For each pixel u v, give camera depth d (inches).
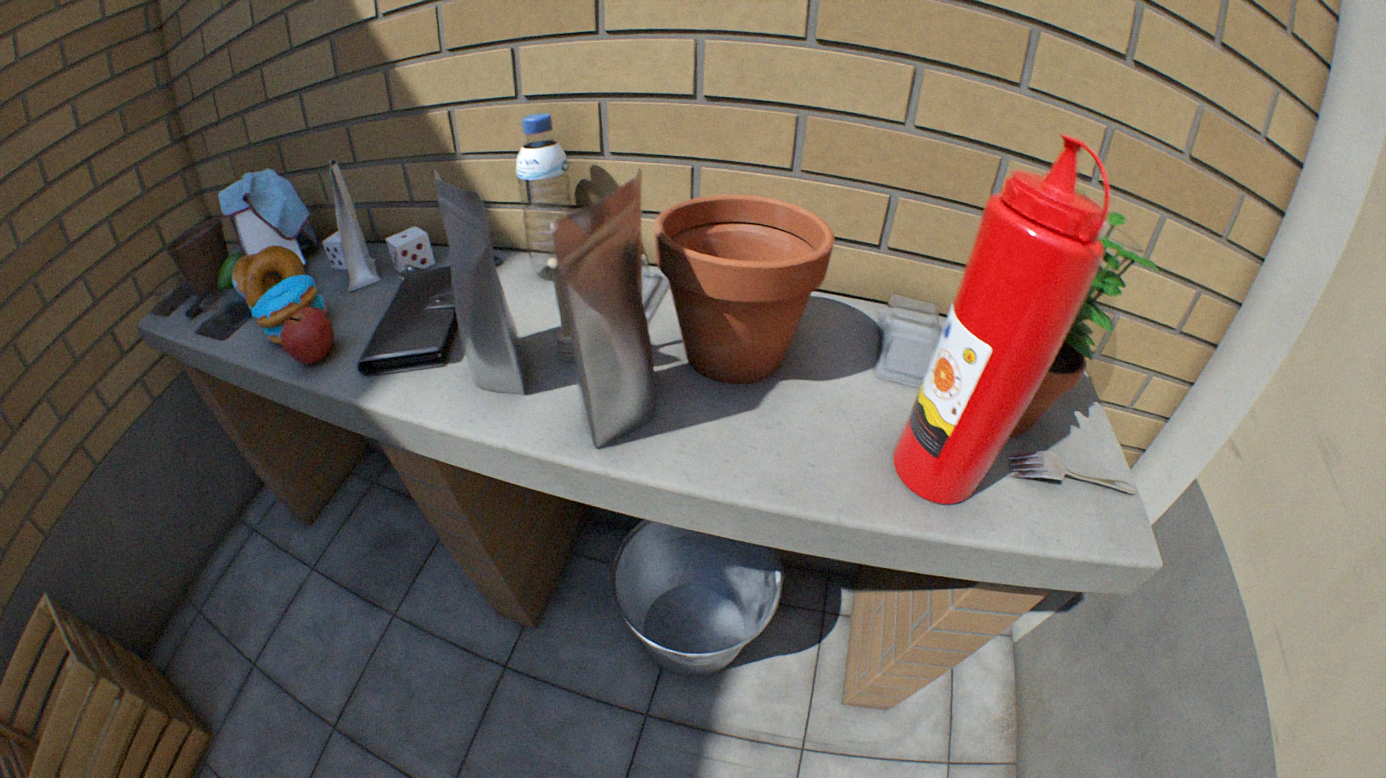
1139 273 17.84
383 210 26.55
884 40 15.40
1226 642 13.12
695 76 18.39
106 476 22.52
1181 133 12.94
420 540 41.17
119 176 19.26
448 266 23.31
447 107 21.25
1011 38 13.67
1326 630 7.28
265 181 22.04
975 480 13.61
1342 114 6.44
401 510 43.41
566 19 17.33
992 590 17.60
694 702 32.55
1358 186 6.71
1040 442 16.55
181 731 18.92
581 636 36.05
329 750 25.32
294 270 21.52
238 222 21.40
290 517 40.89
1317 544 9.20
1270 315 13.85
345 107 21.77
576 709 31.55
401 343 18.31
